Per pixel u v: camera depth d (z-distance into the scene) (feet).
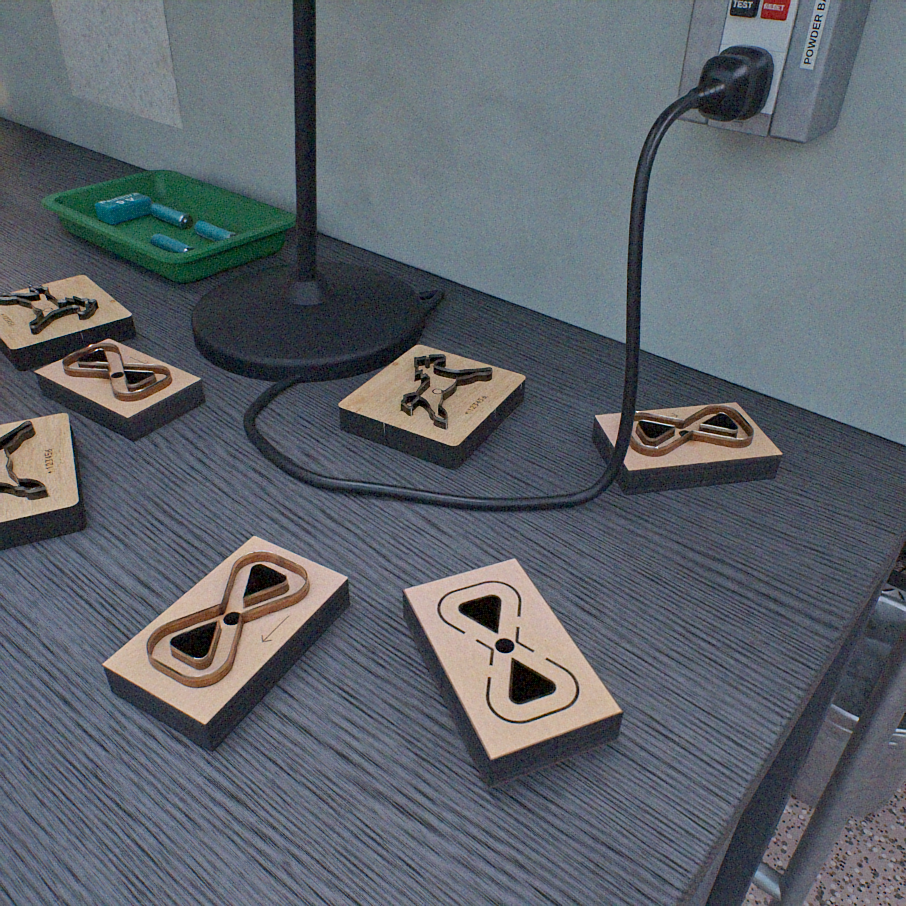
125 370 1.667
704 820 0.978
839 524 1.432
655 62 1.622
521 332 2.008
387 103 2.117
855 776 2.328
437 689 1.128
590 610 1.254
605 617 1.243
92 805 0.979
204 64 2.528
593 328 2.001
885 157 1.432
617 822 0.974
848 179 1.486
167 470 1.523
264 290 1.994
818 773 4.009
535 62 1.792
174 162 2.865
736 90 1.290
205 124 2.656
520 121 1.882
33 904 0.885
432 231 2.209
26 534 1.340
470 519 1.425
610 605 1.263
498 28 1.815
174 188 2.659
